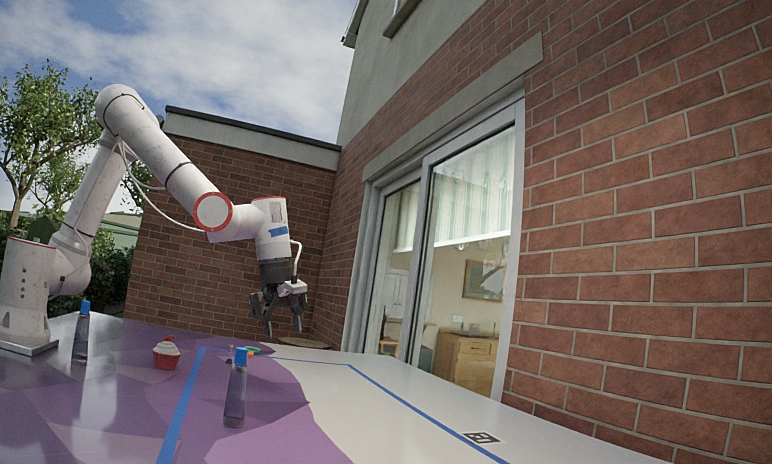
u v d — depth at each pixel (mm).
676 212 694
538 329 1044
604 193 906
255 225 810
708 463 483
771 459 370
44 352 615
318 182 4051
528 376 1034
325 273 3673
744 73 539
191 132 3601
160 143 698
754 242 510
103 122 725
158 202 3447
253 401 701
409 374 1262
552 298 1020
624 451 569
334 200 3926
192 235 3536
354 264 2884
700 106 650
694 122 665
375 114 3133
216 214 690
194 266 3511
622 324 780
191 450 428
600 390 789
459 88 1802
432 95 2099
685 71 687
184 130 3576
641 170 801
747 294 508
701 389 553
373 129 3097
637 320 743
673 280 676
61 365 582
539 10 1263
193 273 3500
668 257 698
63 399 446
